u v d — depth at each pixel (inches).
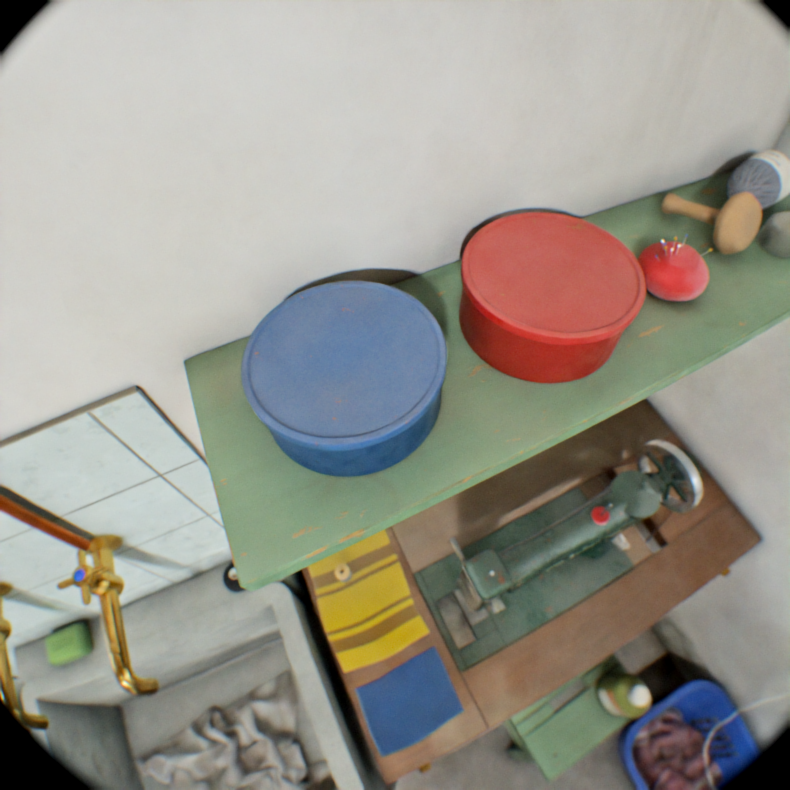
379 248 16.54
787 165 19.06
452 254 18.53
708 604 43.61
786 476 30.51
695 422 37.60
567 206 19.43
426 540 35.19
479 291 14.21
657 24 13.93
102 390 15.54
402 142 13.68
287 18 9.73
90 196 10.69
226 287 14.82
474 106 13.76
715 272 18.11
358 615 32.17
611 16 13.07
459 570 33.72
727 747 42.70
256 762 31.63
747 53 16.58
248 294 15.45
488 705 28.59
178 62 9.42
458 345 16.18
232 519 12.76
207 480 22.40
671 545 34.16
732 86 17.87
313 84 11.21
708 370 34.36
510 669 29.83
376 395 12.32
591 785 46.23
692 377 36.19
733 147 21.47
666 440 39.43
